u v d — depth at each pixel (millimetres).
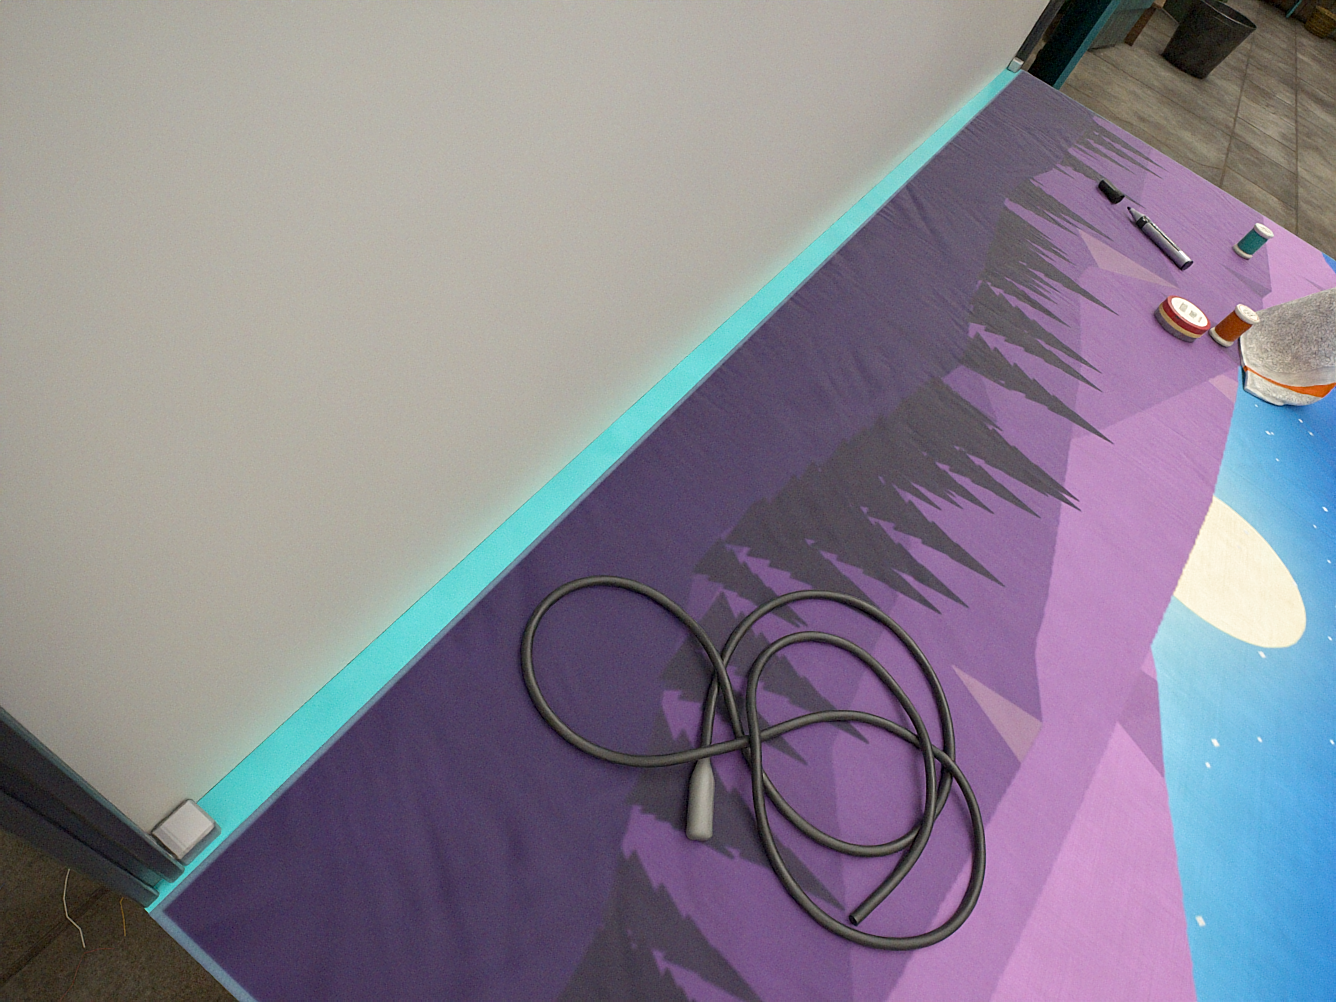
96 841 248
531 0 199
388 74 174
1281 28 7060
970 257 851
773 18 339
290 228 179
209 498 215
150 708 257
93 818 228
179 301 165
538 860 366
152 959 838
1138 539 642
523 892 356
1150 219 1084
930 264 815
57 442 160
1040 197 1010
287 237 180
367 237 204
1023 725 494
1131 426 743
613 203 320
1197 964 429
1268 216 3507
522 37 206
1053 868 440
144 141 136
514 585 449
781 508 546
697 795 395
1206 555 657
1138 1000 407
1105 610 580
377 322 232
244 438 212
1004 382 723
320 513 275
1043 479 653
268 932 318
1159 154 1276
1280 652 611
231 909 319
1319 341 850
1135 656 560
